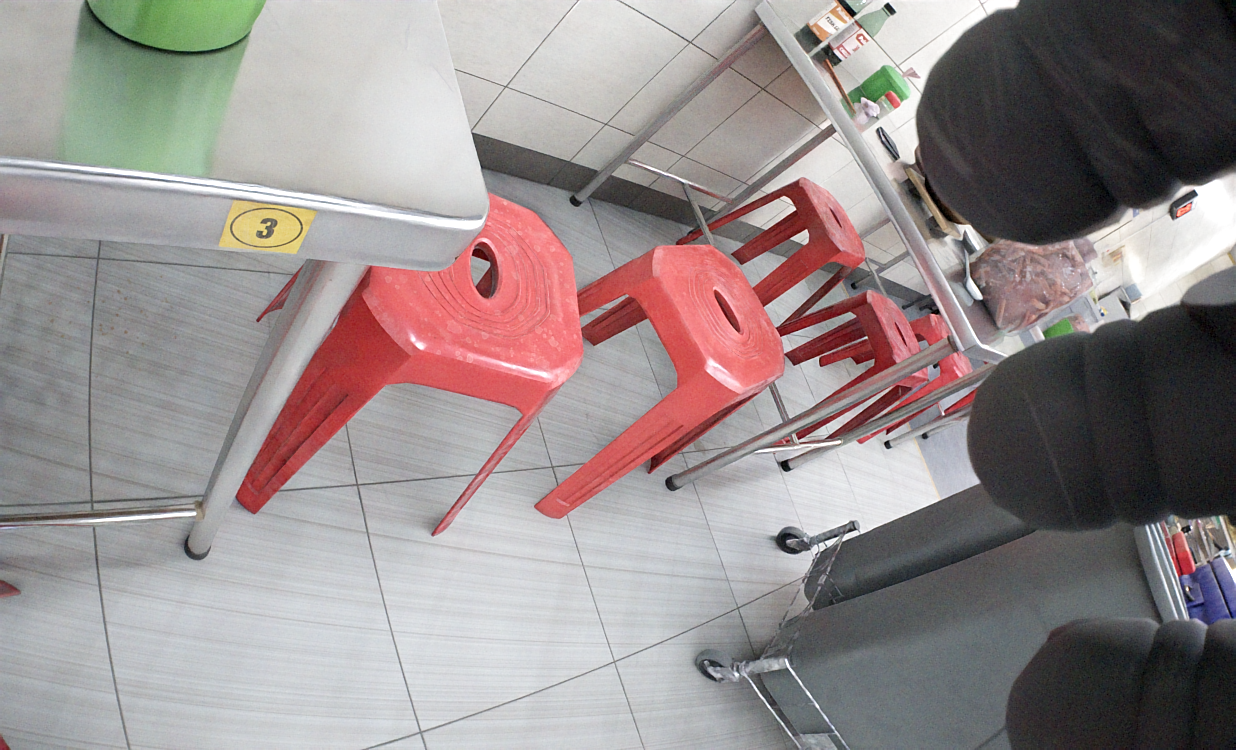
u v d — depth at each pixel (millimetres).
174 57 187
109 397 711
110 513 505
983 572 935
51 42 151
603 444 1335
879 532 1356
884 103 1370
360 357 598
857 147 1057
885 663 966
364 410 994
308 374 639
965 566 994
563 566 1119
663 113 1439
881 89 1430
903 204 1000
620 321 1360
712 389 932
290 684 718
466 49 1131
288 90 220
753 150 1764
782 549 1575
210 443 792
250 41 216
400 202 236
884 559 1236
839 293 2806
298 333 320
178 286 849
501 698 913
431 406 1089
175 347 810
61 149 145
